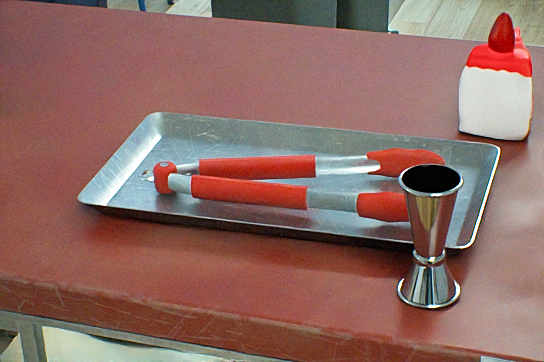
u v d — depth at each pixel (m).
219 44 1.314
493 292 0.893
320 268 0.930
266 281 0.918
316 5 4.093
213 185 1.005
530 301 0.881
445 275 0.879
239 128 1.113
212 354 0.913
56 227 0.999
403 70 1.236
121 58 1.293
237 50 1.298
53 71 1.272
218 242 0.968
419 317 0.870
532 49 1.267
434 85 1.202
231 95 1.202
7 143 1.134
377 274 0.920
